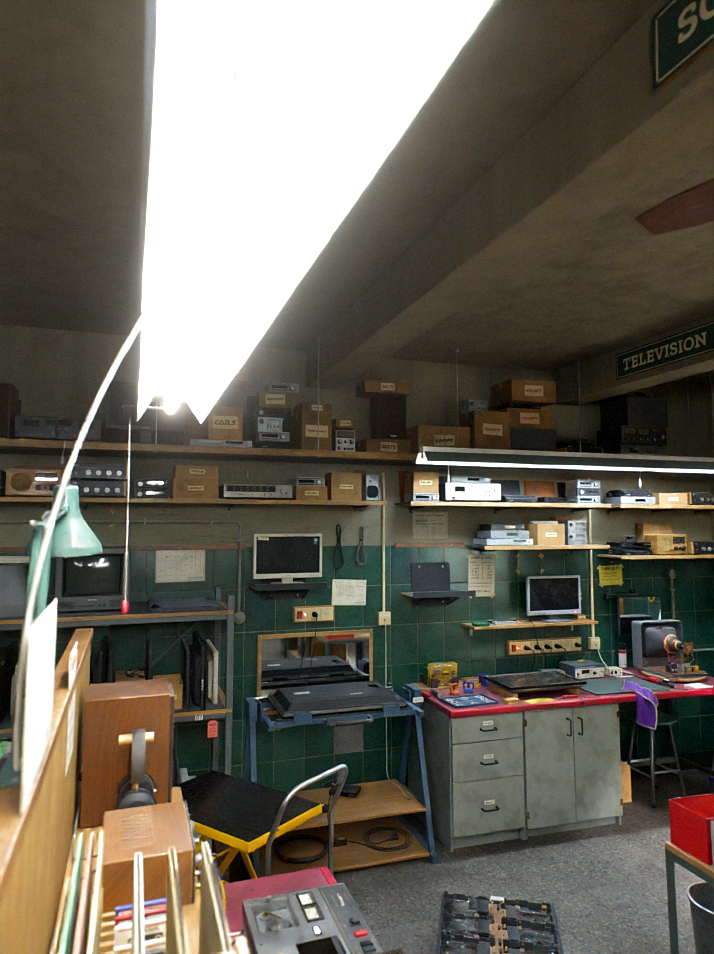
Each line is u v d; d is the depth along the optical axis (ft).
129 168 7.293
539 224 6.765
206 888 3.052
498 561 16.022
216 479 13.183
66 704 4.238
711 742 17.599
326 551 14.702
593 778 13.890
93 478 12.527
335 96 1.821
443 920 9.918
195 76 1.706
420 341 14.065
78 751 5.839
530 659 16.109
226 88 1.835
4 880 2.207
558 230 6.905
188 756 13.510
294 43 1.490
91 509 13.254
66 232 8.891
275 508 14.409
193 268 3.108
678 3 4.754
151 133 1.678
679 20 4.738
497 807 13.122
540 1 5.002
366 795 13.332
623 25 5.247
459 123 6.466
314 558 14.212
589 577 16.794
